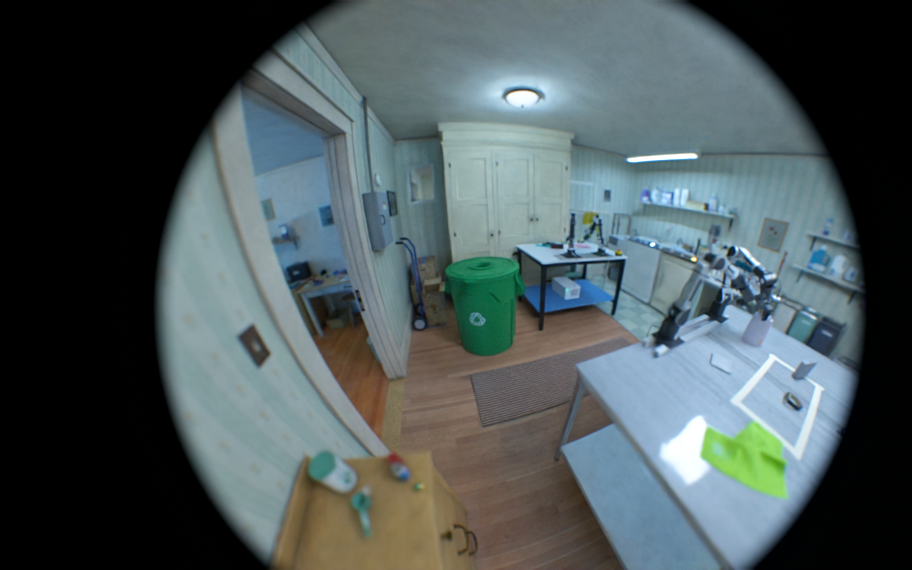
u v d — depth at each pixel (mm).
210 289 250
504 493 1013
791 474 262
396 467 452
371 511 373
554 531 804
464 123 1957
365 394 1641
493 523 855
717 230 2203
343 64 641
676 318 762
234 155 263
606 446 1046
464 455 1236
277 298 469
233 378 284
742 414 475
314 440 511
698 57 556
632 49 657
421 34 589
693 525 287
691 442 448
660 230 3223
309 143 1471
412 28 537
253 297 383
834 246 910
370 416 1444
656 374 711
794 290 1376
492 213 2623
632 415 571
